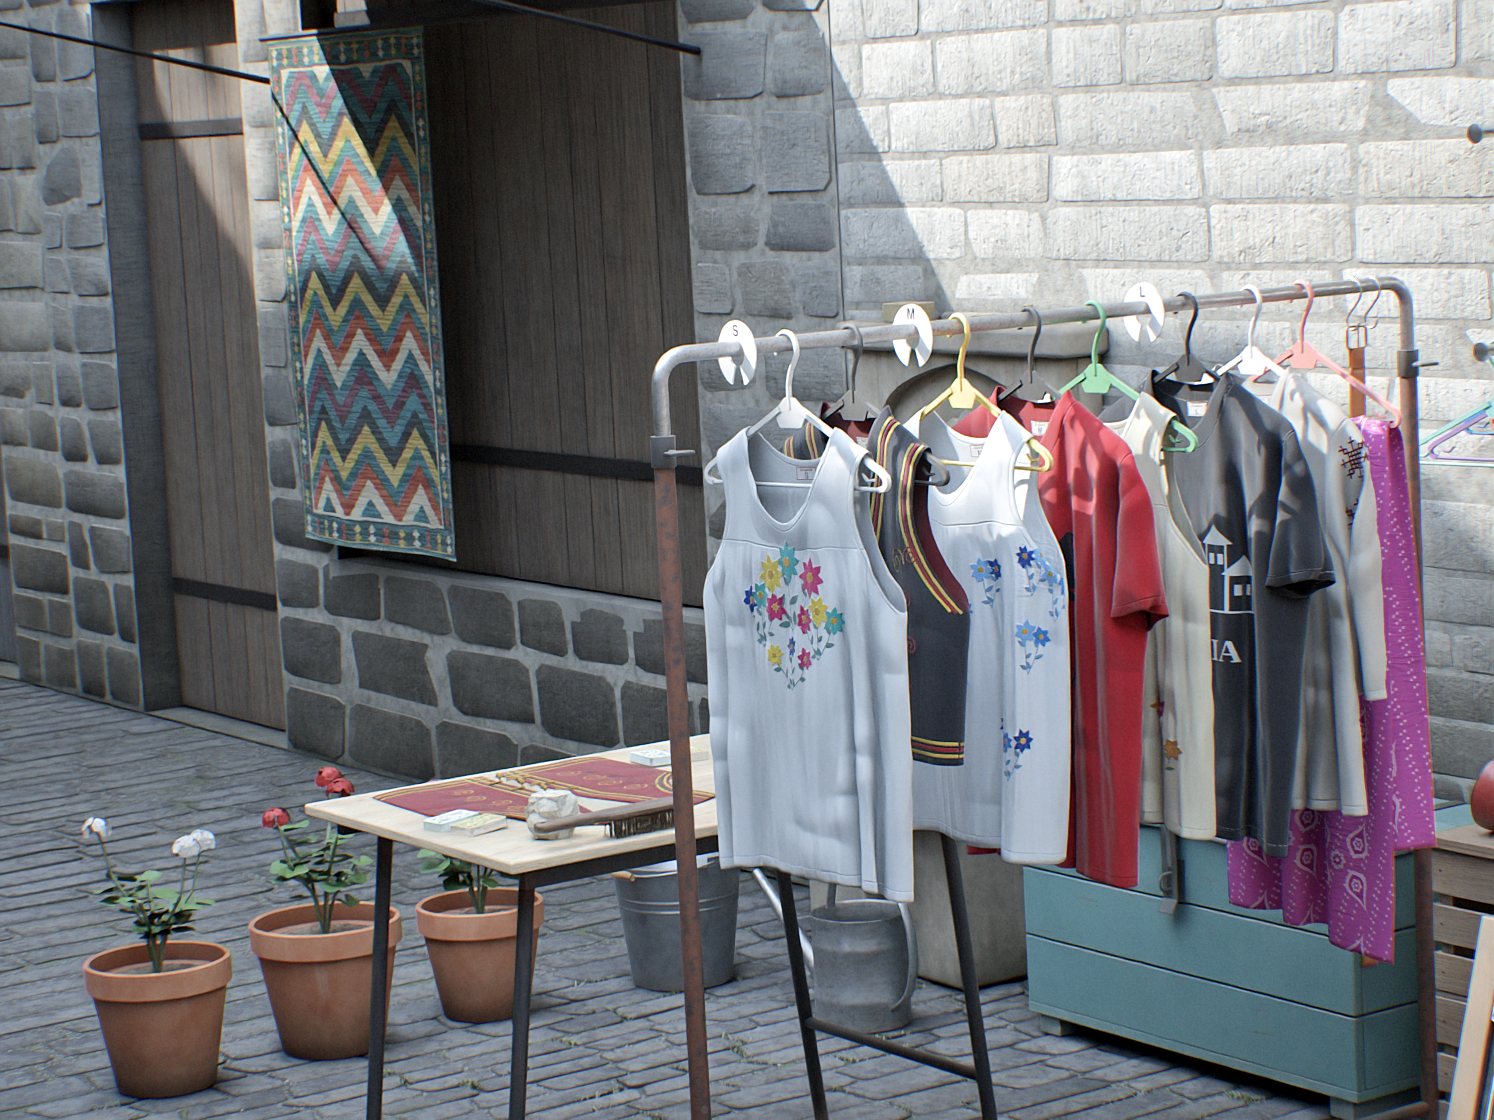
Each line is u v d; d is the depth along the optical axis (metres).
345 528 9.652
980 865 7.112
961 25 7.325
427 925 7.065
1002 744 4.934
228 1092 6.681
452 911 7.226
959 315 4.938
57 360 11.394
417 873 8.578
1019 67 7.185
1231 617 5.153
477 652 9.330
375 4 9.532
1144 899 6.467
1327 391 6.550
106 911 8.319
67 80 11.074
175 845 6.612
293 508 10.112
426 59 9.339
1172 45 6.794
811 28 7.763
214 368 10.751
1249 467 5.096
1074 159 7.074
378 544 9.532
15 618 11.930
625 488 8.766
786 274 7.947
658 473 4.673
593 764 5.787
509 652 9.189
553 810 5.215
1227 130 6.696
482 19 8.773
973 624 4.925
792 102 7.855
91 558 11.357
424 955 7.706
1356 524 5.077
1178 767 5.015
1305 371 6.596
